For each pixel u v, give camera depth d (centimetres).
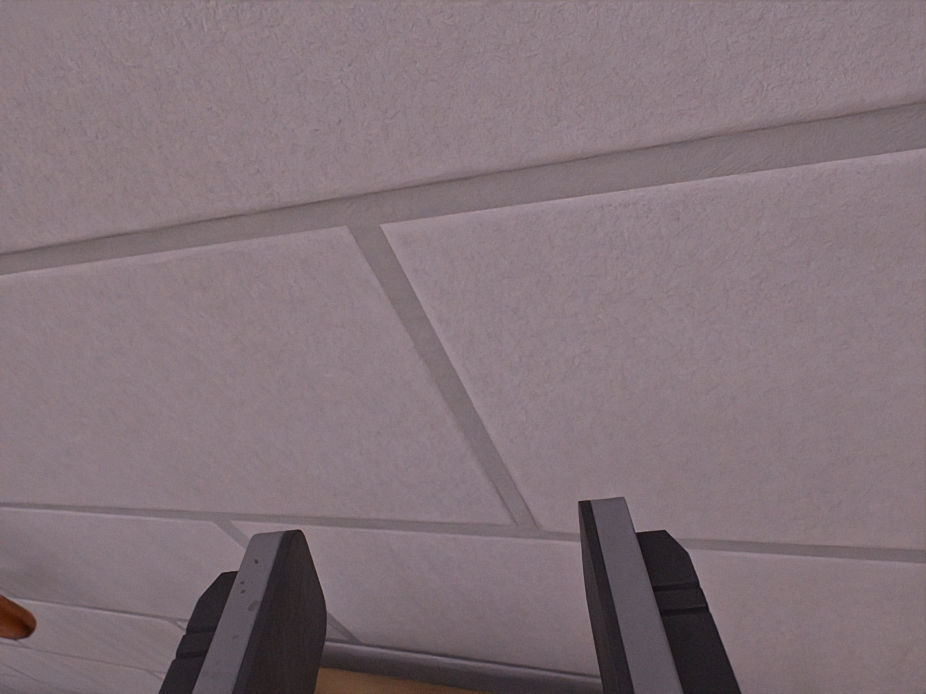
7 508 58.5
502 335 27.5
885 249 20.6
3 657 119.5
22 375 39.6
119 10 20.6
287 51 20.3
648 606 8.8
